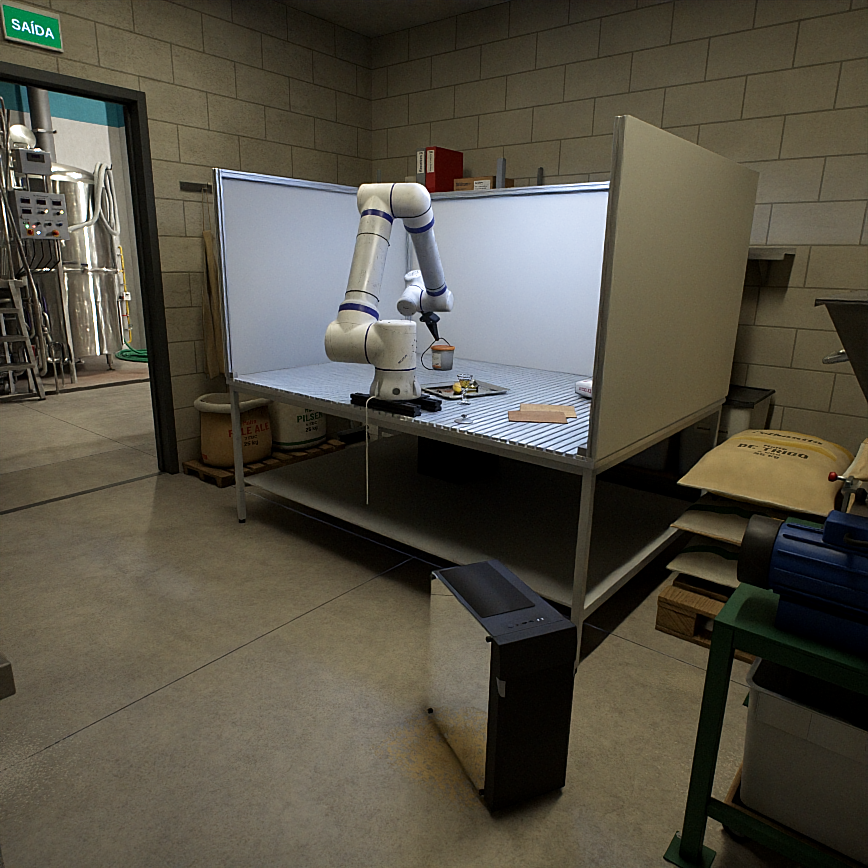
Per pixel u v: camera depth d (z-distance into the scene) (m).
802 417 3.275
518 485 3.179
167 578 2.665
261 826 1.514
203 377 3.972
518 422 2.308
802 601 1.249
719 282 2.461
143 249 3.620
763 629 1.264
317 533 3.128
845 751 1.272
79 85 3.150
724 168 2.269
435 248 2.739
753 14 3.074
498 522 2.724
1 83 7.198
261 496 3.596
